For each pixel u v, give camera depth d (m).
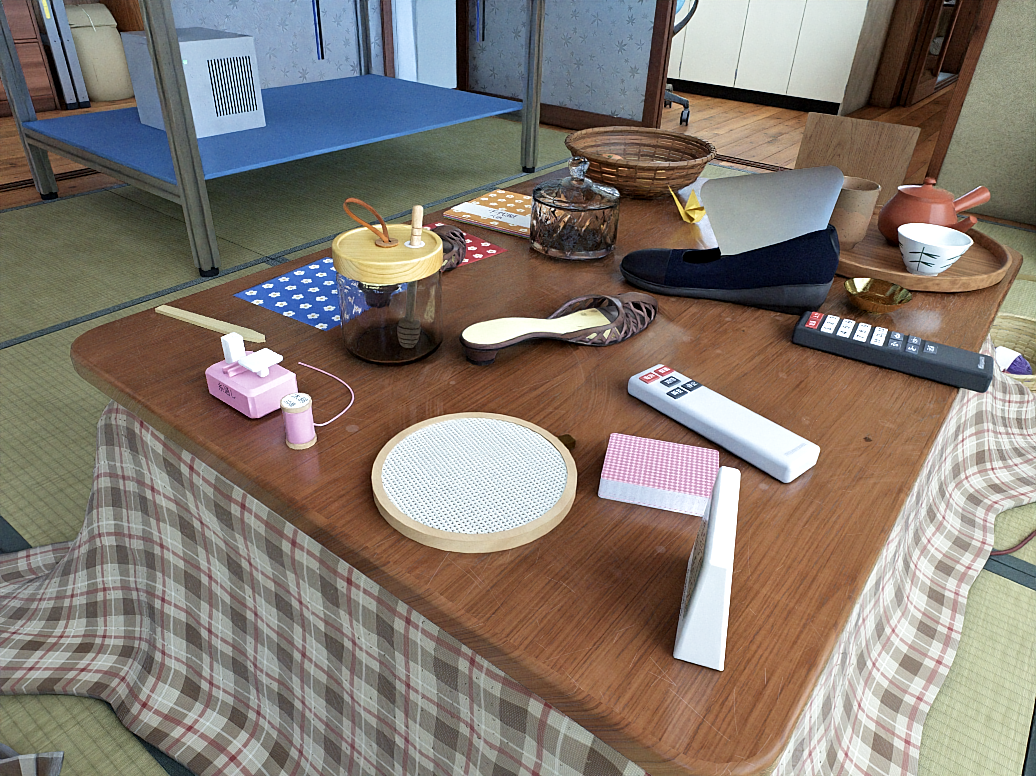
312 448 0.602
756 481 0.587
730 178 0.863
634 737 0.398
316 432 0.621
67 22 3.203
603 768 0.437
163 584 0.771
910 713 0.838
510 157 2.908
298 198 2.377
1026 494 1.183
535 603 0.471
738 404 0.648
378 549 0.507
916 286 0.917
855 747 0.788
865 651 0.866
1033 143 2.329
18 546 1.028
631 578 0.493
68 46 3.238
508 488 0.552
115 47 3.467
